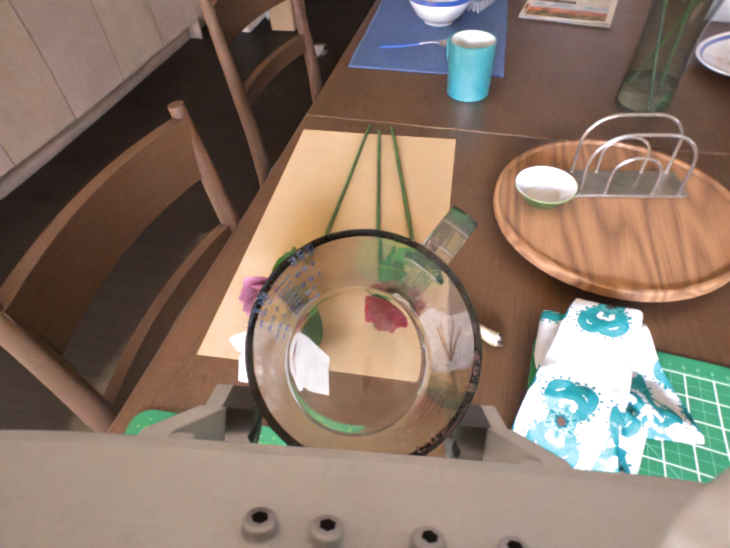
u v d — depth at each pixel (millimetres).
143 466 105
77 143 2253
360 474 109
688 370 528
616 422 444
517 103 918
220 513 94
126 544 86
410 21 1187
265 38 2989
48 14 2008
